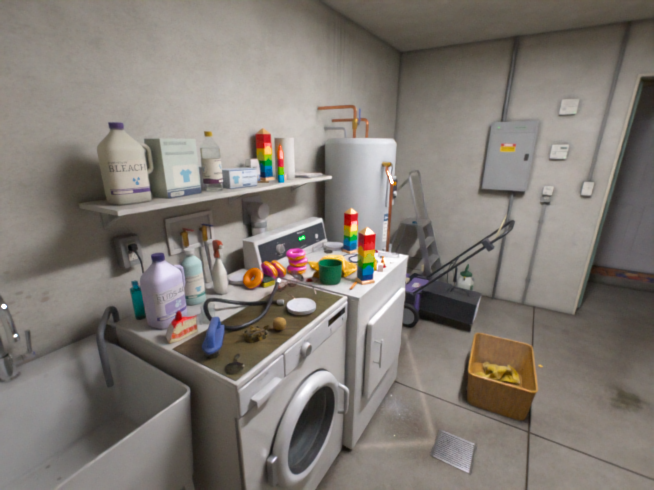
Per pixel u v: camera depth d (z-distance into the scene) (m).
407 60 3.386
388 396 2.184
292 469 1.284
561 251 3.132
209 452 1.152
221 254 1.454
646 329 2.972
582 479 1.651
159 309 1.204
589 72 2.699
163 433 0.955
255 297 1.490
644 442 1.855
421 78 3.363
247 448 1.056
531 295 3.369
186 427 1.029
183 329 1.171
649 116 3.578
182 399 0.988
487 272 3.533
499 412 2.034
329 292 1.541
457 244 3.618
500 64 2.992
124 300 1.403
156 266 1.197
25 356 1.088
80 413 1.202
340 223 2.330
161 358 1.152
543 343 2.762
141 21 1.271
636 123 3.648
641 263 3.944
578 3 2.186
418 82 3.387
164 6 1.334
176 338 1.155
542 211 3.106
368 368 1.691
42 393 1.096
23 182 1.058
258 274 1.565
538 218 3.157
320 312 1.356
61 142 1.124
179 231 1.566
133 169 1.151
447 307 2.894
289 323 1.274
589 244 3.005
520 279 3.382
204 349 1.053
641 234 3.871
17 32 0.987
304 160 2.317
